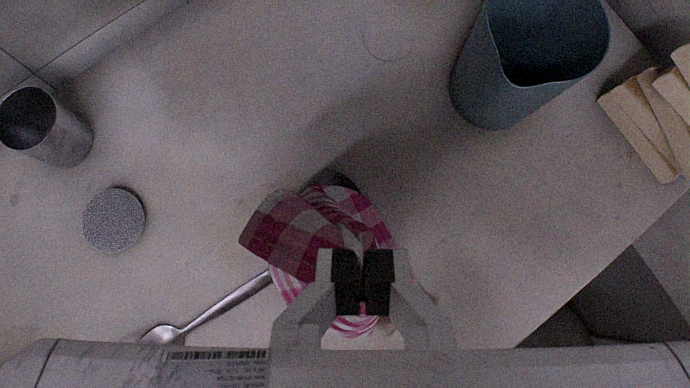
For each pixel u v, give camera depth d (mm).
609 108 567
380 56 578
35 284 511
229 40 574
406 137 560
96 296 512
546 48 513
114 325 507
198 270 522
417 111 567
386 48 580
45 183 533
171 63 566
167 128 551
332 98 565
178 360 116
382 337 517
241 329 513
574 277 538
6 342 497
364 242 161
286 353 119
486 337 521
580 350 116
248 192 541
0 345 496
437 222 543
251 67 569
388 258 156
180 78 563
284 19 582
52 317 505
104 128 548
